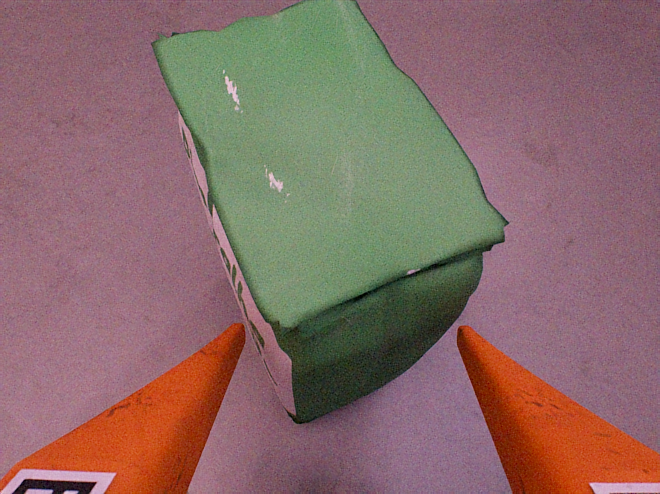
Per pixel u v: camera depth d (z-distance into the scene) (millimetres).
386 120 114
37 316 254
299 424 237
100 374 242
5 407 232
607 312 275
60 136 310
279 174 108
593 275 286
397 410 243
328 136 110
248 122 113
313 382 123
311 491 223
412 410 243
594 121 345
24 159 300
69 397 236
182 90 117
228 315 261
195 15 372
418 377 251
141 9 372
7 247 271
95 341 250
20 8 365
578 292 280
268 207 103
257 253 98
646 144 338
